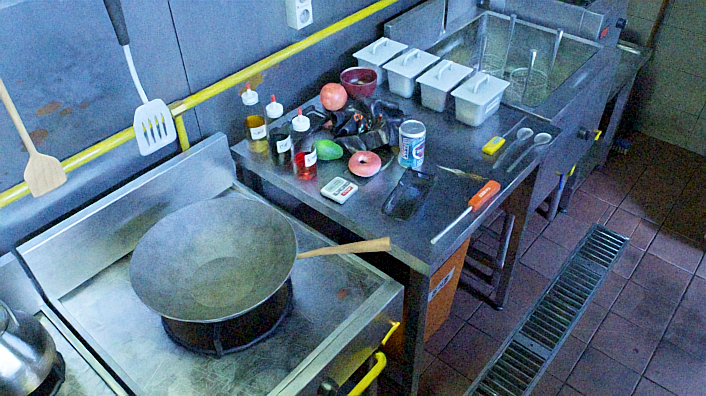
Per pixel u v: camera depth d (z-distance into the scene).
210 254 1.318
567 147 1.937
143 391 1.133
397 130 1.591
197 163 1.458
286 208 1.992
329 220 2.257
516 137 1.581
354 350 1.231
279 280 1.202
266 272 1.263
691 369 1.955
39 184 0.875
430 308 1.869
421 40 2.045
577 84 1.795
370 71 1.747
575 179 2.420
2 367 1.004
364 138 1.518
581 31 2.062
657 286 2.238
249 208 1.330
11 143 1.139
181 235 1.309
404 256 1.273
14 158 1.158
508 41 2.034
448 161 1.504
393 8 1.968
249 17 1.484
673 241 2.422
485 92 1.594
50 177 0.885
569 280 2.276
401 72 1.687
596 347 2.032
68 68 1.165
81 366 1.178
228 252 1.324
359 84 1.774
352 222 1.344
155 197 1.397
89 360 1.162
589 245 2.431
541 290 2.235
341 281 1.342
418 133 1.409
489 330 2.097
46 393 1.119
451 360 2.005
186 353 1.199
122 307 1.294
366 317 1.233
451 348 2.042
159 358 1.190
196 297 1.230
